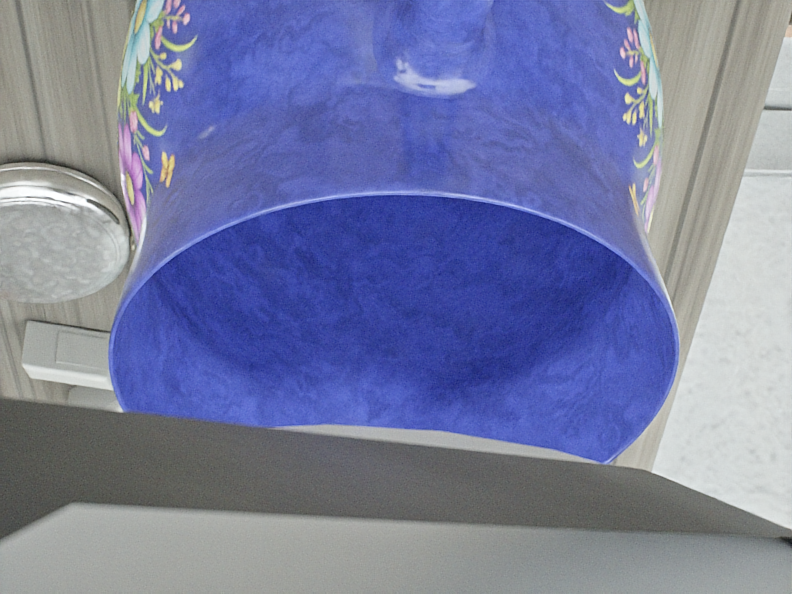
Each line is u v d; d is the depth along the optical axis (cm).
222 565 7.0
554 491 6.9
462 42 24.7
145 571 7.0
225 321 32.6
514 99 26.1
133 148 28.5
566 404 31.0
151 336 29.4
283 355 32.9
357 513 5.2
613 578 7.2
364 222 35.8
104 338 47.7
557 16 27.0
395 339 34.1
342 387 33.2
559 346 31.8
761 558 8.1
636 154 28.0
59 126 40.8
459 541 7.3
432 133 25.0
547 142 25.9
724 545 8.0
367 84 25.7
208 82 26.8
